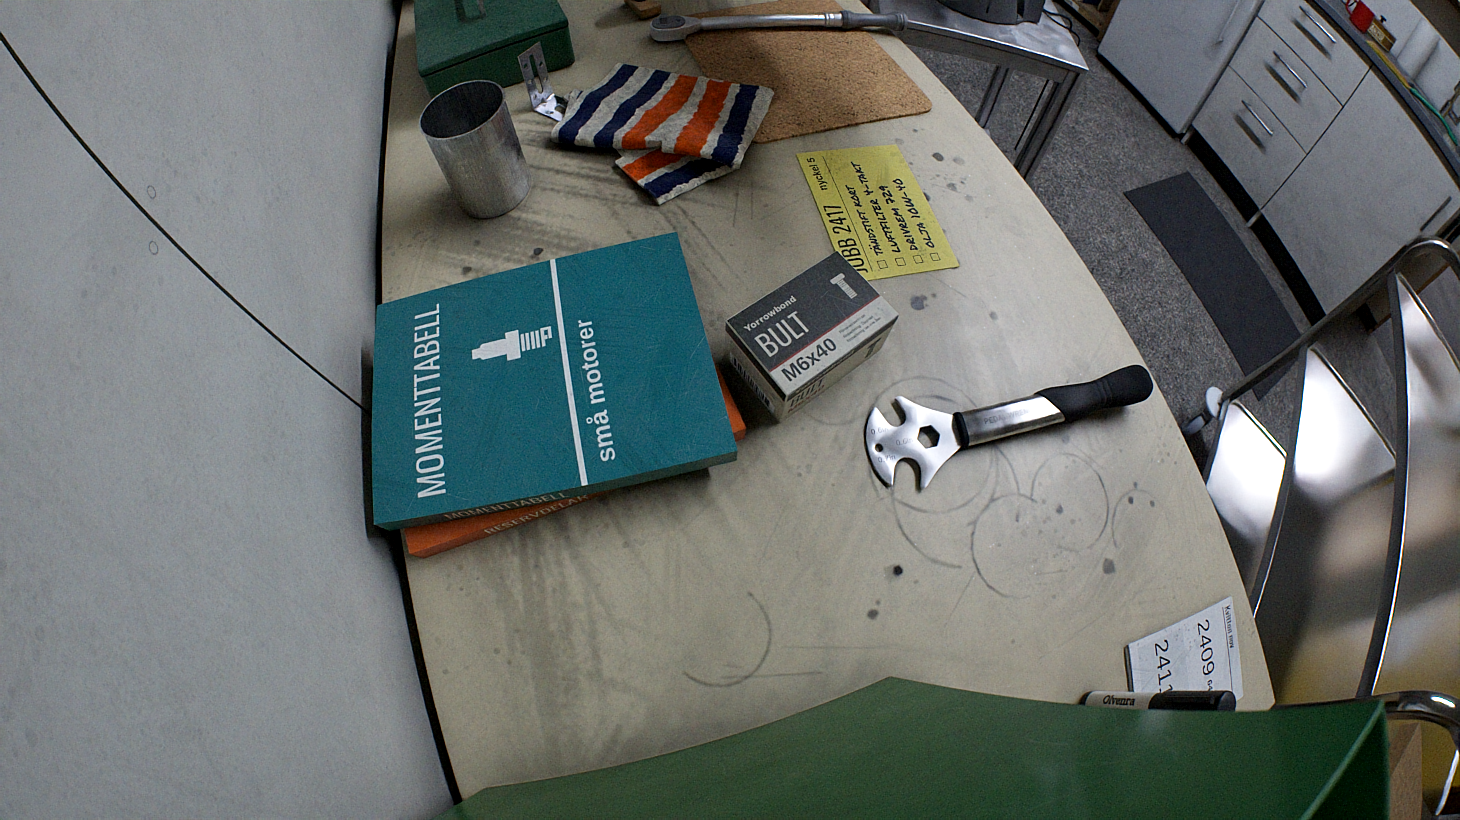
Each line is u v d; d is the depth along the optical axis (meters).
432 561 0.354
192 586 0.167
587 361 0.371
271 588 0.221
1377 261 0.836
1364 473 0.550
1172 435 0.362
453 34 0.542
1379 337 1.147
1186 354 1.190
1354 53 0.688
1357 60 0.688
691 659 0.322
